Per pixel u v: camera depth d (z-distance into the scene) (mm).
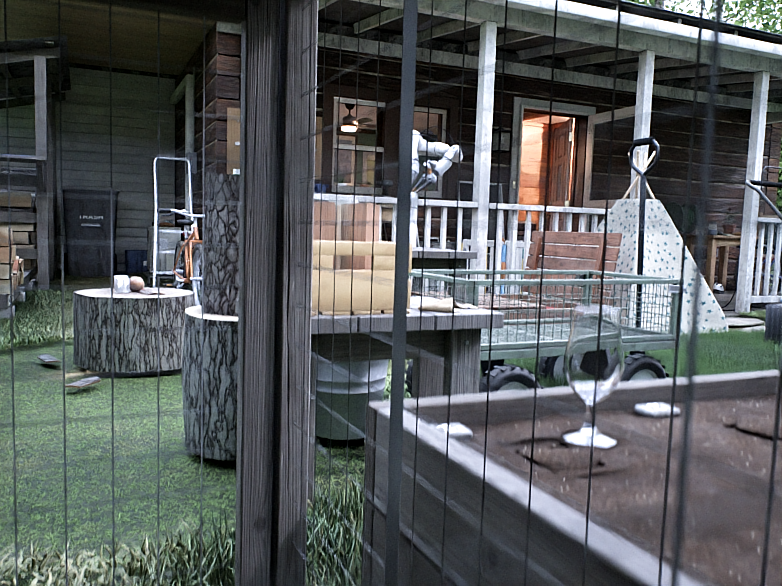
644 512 685
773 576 571
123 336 2978
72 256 7865
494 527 658
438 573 90
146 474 1874
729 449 917
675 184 8535
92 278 7912
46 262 6084
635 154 5574
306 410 858
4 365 3194
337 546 1353
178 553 1340
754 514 698
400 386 85
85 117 8405
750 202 107
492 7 4845
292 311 837
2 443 2092
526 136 10841
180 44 7145
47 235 6066
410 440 825
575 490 744
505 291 5244
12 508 1627
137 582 1311
